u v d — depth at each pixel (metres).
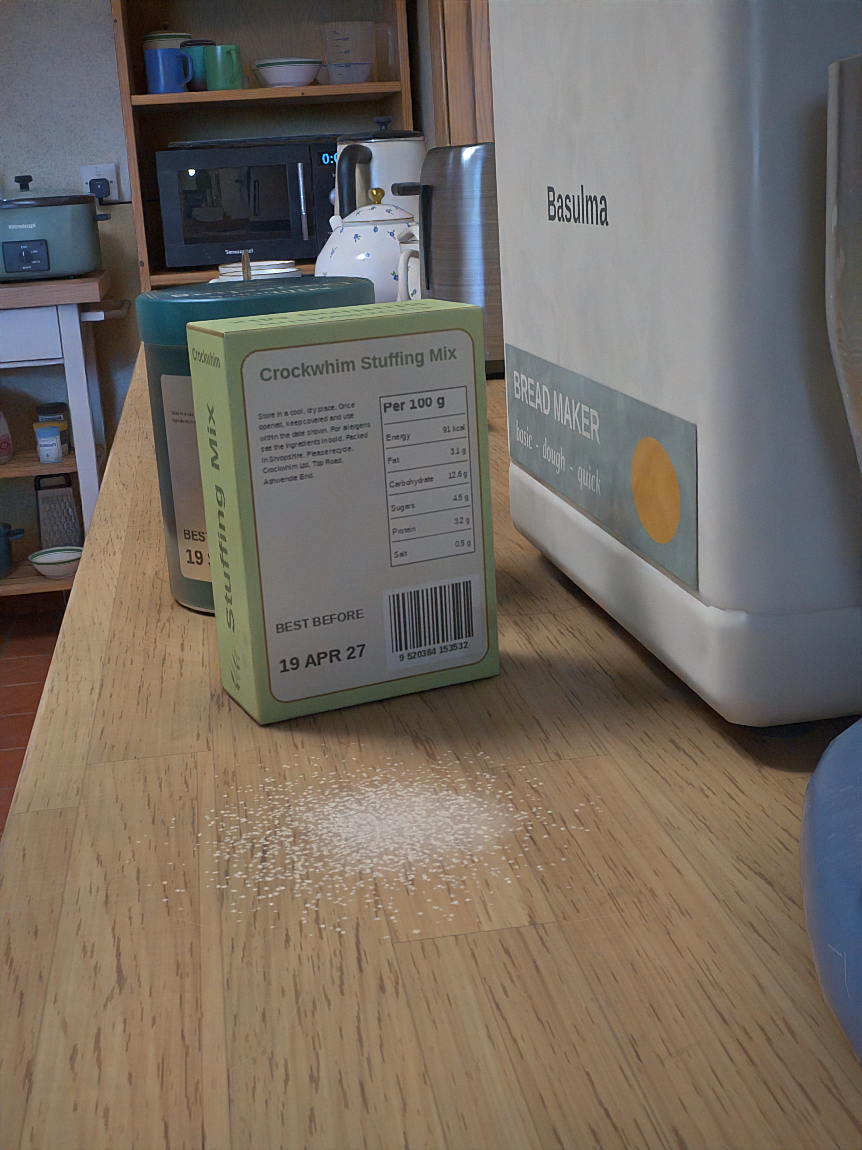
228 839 0.411
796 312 0.404
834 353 0.295
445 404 0.494
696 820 0.406
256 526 0.476
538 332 0.590
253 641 0.485
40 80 3.622
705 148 0.401
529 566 0.668
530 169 0.576
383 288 1.612
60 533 3.674
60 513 3.665
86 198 3.383
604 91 0.478
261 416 0.469
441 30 3.068
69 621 0.626
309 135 3.420
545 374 0.585
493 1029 0.314
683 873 0.376
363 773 0.451
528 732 0.475
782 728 0.457
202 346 0.480
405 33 3.306
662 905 0.361
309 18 3.655
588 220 0.509
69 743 0.489
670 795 0.422
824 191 0.397
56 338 3.319
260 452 0.471
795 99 0.389
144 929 0.365
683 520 0.446
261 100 3.378
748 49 0.385
